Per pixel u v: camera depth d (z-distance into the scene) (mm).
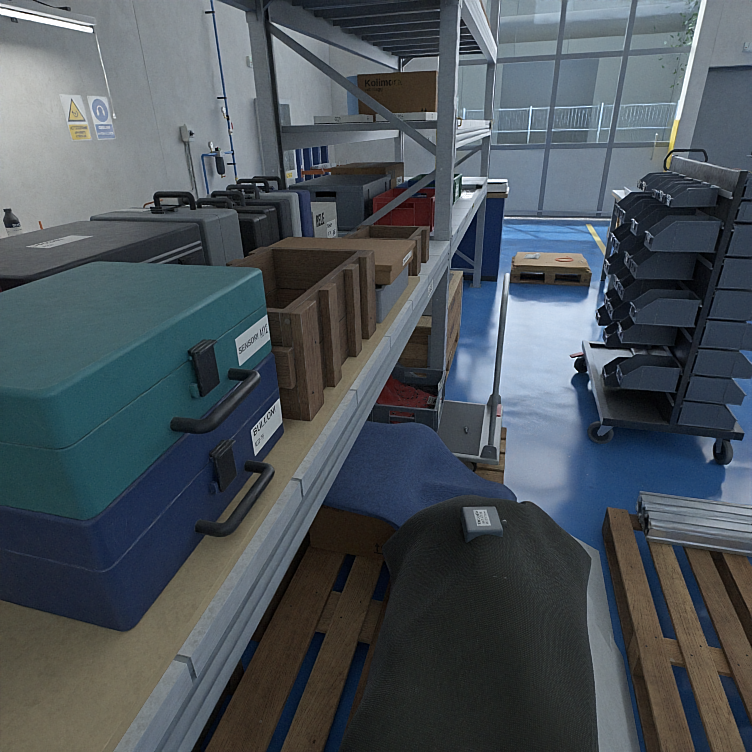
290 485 761
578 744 824
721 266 2086
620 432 2728
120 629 521
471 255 5310
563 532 1263
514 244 6968
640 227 2396
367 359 1151
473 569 1028
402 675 918
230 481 668
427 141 2192
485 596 988
